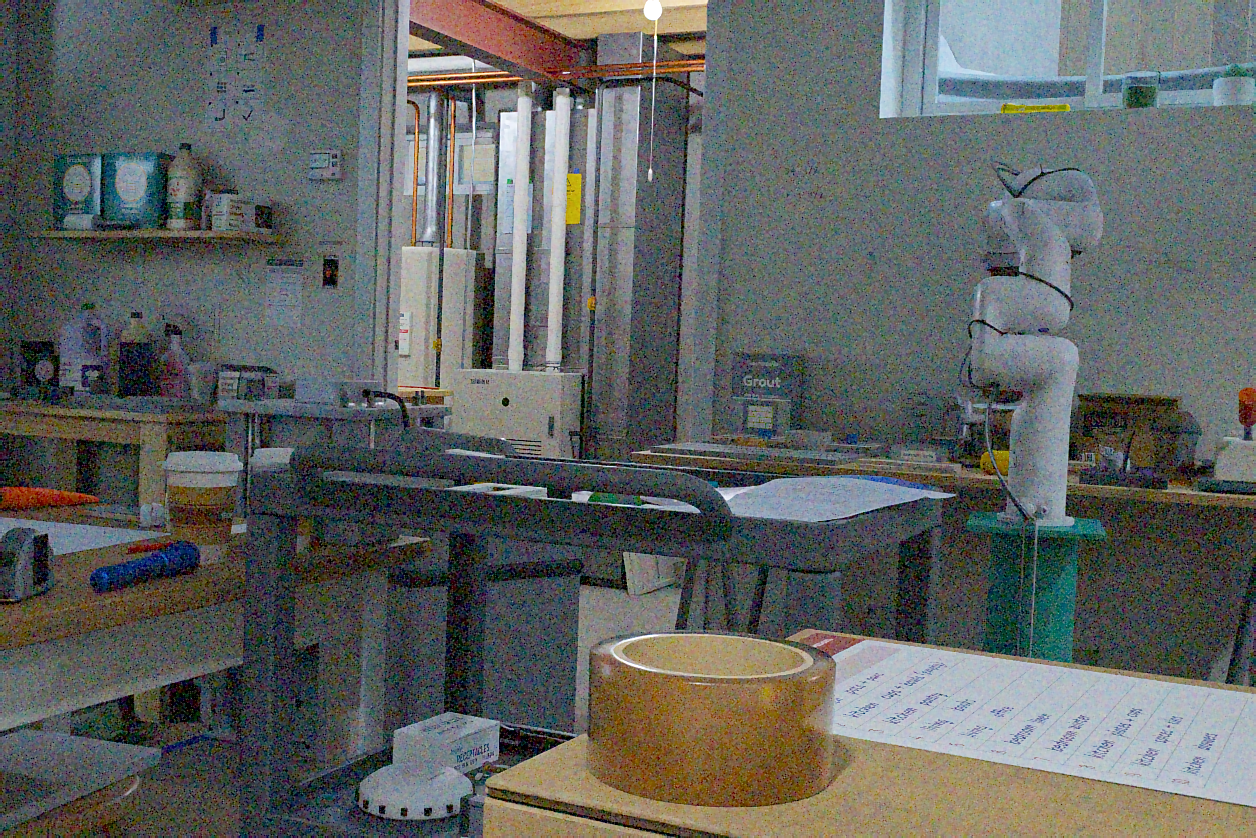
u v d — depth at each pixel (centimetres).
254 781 145.8
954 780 58.4
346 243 396.9
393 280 398.4
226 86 413.5
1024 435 233.6
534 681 253.5
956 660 81.6
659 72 564.3
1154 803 56.4
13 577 132.9
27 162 448.8
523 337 626.5
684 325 647.2
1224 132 299.3
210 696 344.6
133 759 178.9
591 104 618.4
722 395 349.7
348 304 397.2
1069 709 71.1
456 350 649.5
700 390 350.7
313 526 180.3
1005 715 69.3
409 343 642.9
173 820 291.8
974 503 323.9
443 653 241.4
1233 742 65.9
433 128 660.5
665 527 124.9
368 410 335.3
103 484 438.7
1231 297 299.6
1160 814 55.0
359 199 392.9
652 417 613.2
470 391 606.0
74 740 186.2
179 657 153.2
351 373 397.4
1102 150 309.9
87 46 436.5
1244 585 300.0
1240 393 232.7
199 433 369.9
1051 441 232.1
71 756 179.2
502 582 248.0
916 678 76.7
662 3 539.3
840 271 335.9
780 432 333.3
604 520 127.4
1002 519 235.7
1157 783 58.8
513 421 597.3
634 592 581.2
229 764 331.6
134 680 147.3
